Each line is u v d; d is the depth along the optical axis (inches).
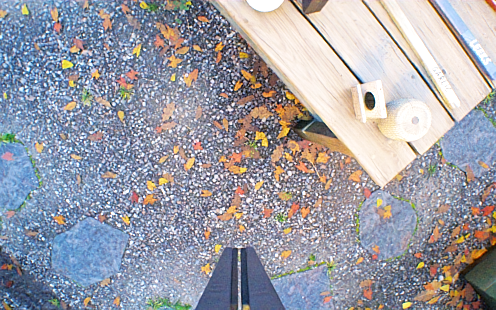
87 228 55.32
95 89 50.91
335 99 20.19
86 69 50.22
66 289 58.06
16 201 54.09
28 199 54.17
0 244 55.66
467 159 54.23
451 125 20.66
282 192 54.72
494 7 18.97
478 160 54.33
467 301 60.39
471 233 57.41
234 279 3.22
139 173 53.95
